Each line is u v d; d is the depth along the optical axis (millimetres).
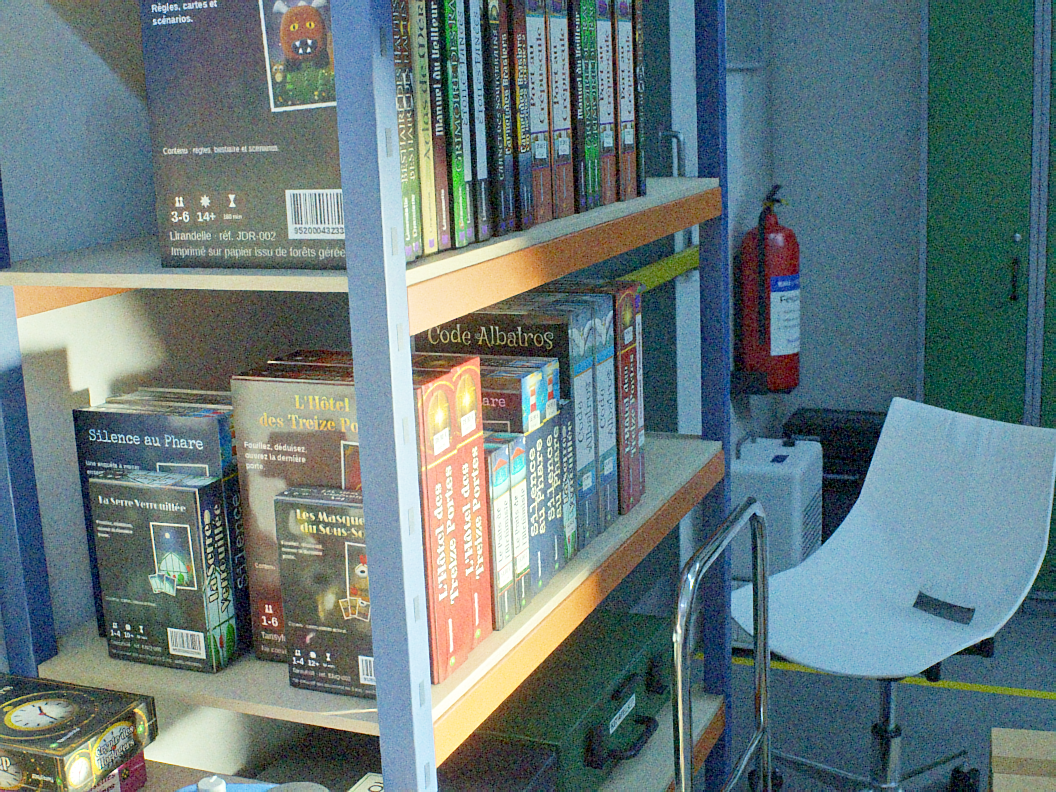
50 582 1420
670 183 1913
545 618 1450
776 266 3741
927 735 3101
